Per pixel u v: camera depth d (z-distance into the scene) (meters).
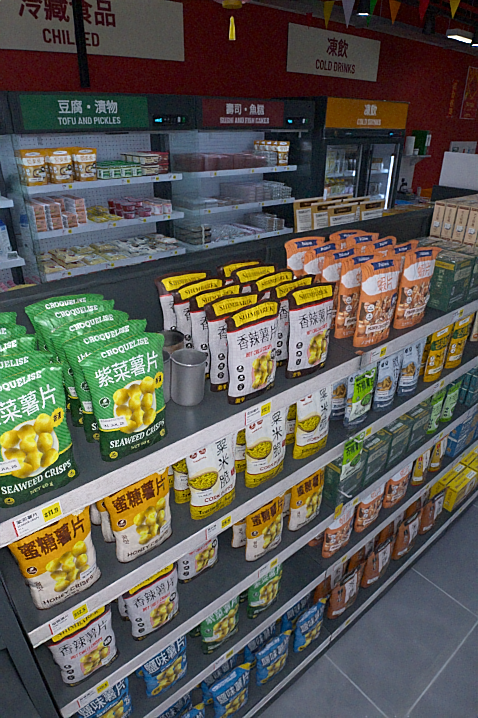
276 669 1.473
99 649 0.949
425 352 1.570
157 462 0.826
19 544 0.735
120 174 3.126
